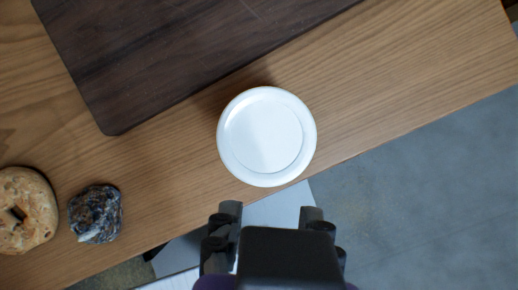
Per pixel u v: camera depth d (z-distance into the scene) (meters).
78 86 0.479
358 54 0.493
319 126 0.496
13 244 0.481
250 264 0.133
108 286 1.422
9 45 0.502
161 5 0.475
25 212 0.484
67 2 0.477
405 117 0.494
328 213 1.400
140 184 0.503
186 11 0.475
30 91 0.503
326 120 0.496
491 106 1.380
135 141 0.502
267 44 0.473
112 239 0.485
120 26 0.477
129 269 1.419
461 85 0.492
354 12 0.492
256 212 1.392
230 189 0.501
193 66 0.476
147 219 0.504
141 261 1.418
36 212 0.478
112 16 0.476
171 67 0.476
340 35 0.493
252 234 0.151
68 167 0.504
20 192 0.479
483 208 1.389
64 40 0.478
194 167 0.501
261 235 0.151
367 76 0.494
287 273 0.130
